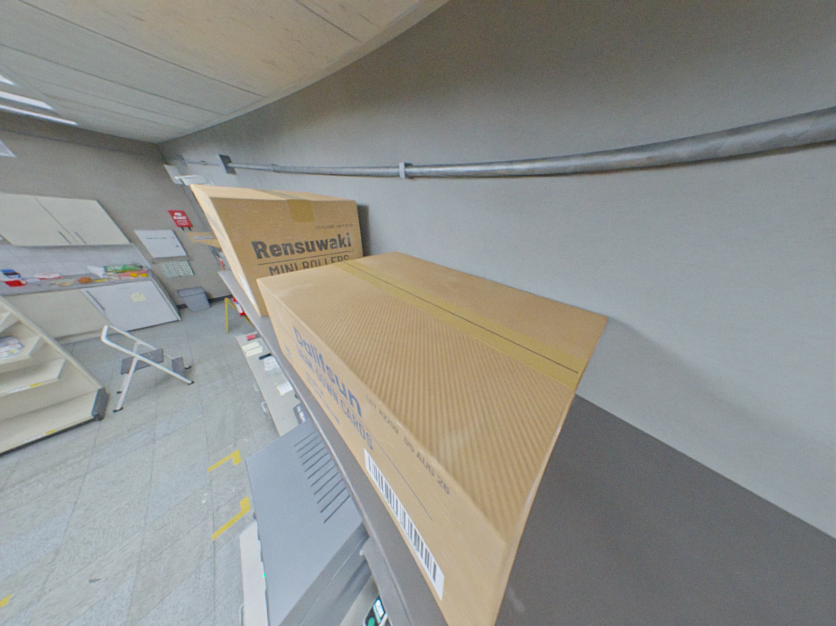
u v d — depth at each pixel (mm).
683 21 239
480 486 134
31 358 2908
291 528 985
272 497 1067
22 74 1302
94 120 2567
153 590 1916
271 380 2229
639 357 321
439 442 154
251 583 1241
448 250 496
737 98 230
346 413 266
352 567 1058
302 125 778
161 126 2043
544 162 306
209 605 1828
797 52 215
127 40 660
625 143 272
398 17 400
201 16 489
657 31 247
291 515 1015
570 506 264
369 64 498
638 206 277
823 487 275
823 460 268
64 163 4008
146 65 791
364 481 273
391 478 215
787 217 231
